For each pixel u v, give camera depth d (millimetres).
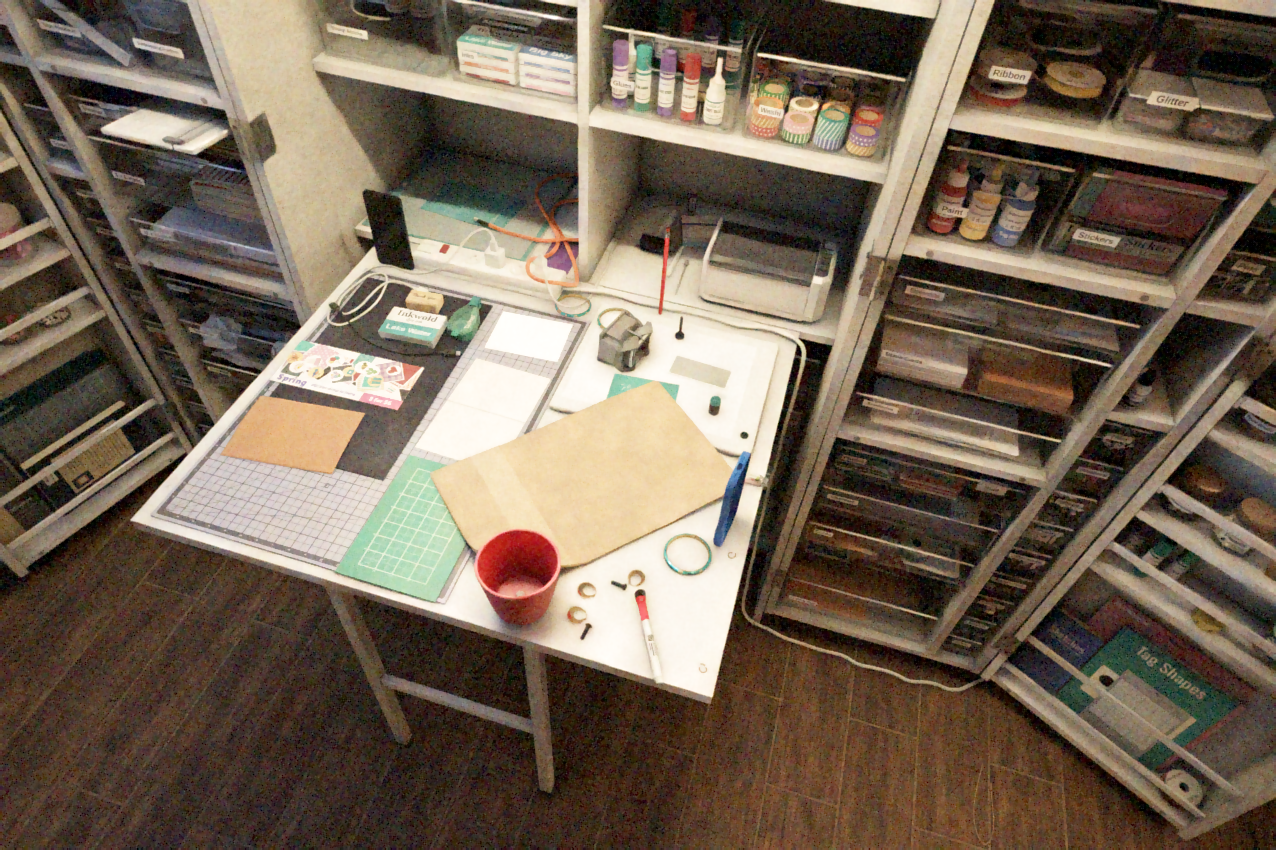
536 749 1465
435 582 1098
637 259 1612
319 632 1855
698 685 1024
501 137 1795
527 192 1747
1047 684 1727
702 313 1499
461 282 1535
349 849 1561
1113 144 931
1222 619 1292
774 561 1711
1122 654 1578
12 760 1639
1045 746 1766
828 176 1638
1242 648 1320
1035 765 1737
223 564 1961
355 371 1356
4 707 1708
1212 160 914
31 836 1550
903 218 1068
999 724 1793
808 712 1788
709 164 1695
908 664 1877
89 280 1667
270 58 1283
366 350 1392
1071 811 1678
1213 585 1395
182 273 1593
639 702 1784
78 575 1921
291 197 1417
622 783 1667
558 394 1336
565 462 1244
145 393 1947
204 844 1555
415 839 1578
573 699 1780
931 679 1856
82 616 1853
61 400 1831
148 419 2027
